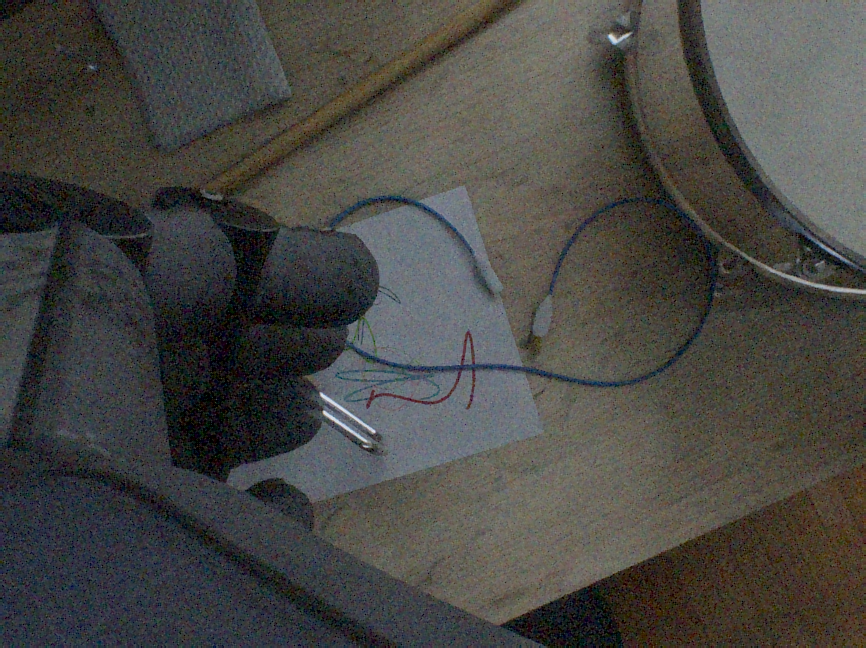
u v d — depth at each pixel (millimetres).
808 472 535
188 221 60
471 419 547
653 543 549
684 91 512
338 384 551
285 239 72
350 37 523
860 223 368
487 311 537
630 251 526
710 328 529
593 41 512
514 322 538
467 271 535
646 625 1322
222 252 63
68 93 542
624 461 544
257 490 115
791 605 1298
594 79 515
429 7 517
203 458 101
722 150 374
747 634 1310
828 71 361
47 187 51
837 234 369
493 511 555
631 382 534
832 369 526
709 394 534
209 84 529
